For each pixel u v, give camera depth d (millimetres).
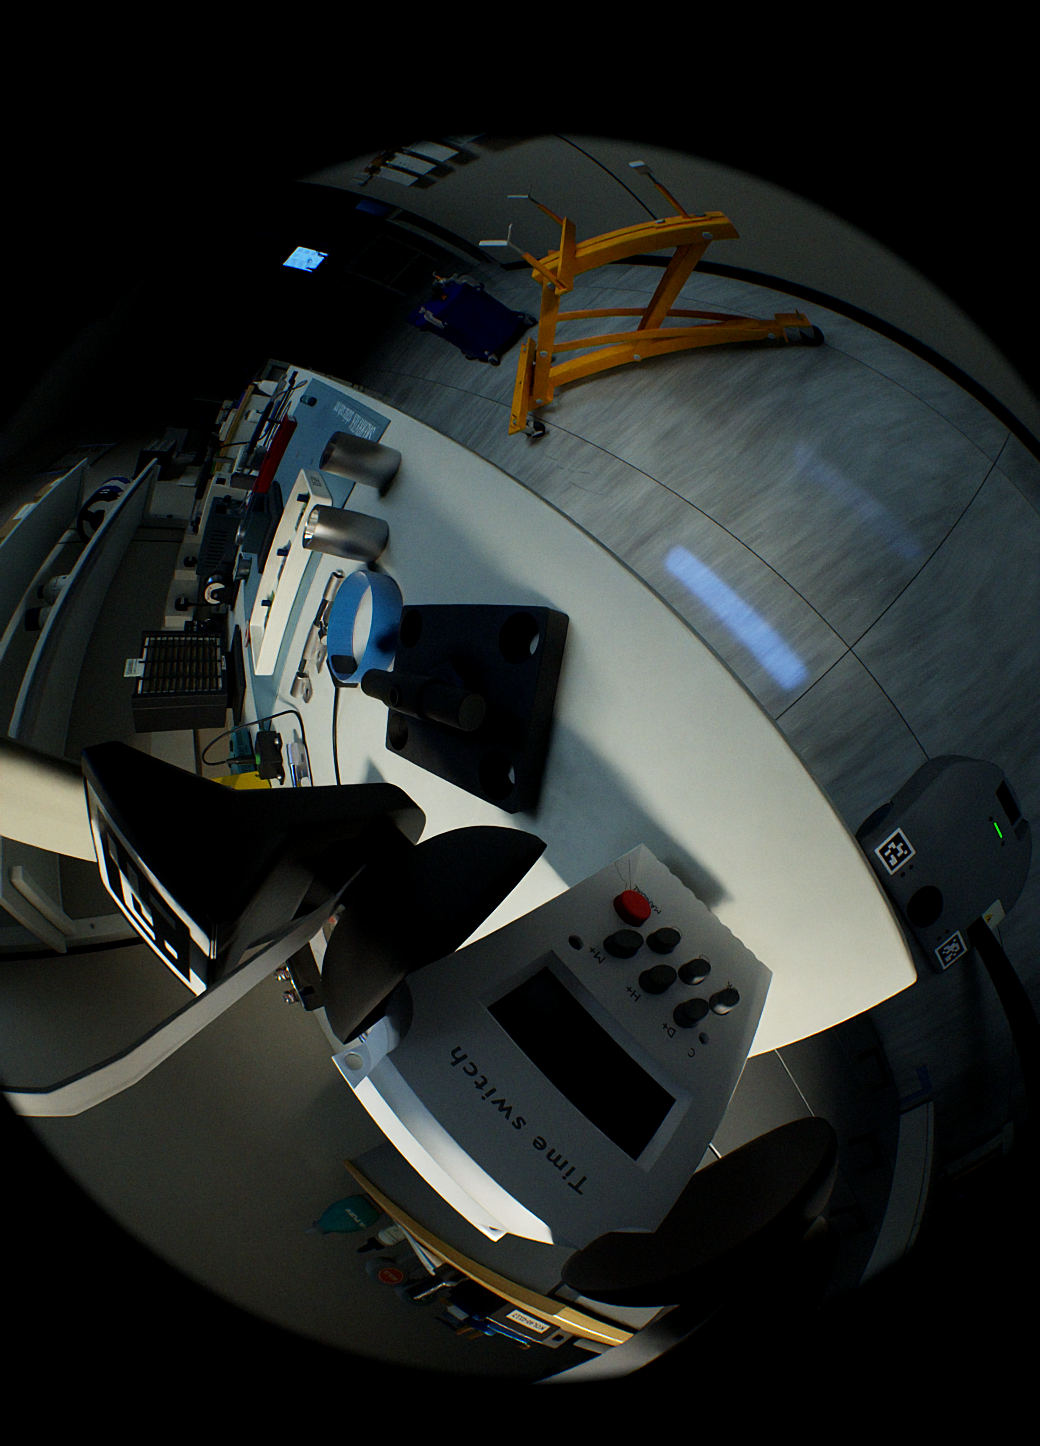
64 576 334
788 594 652
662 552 821
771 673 700
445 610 152
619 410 815
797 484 581
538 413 991
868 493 476
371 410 225
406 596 191
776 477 608
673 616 106
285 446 435
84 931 248
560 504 985
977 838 325
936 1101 290
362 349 2107
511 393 1052
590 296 750
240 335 1955
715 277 445
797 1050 296
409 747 174
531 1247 106
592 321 783
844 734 609
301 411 413
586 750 129
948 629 422
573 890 75
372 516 197
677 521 783
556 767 138
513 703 132
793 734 681
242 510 631
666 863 113
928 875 391
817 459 530
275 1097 335
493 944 56
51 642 237
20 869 126
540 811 144
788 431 552
